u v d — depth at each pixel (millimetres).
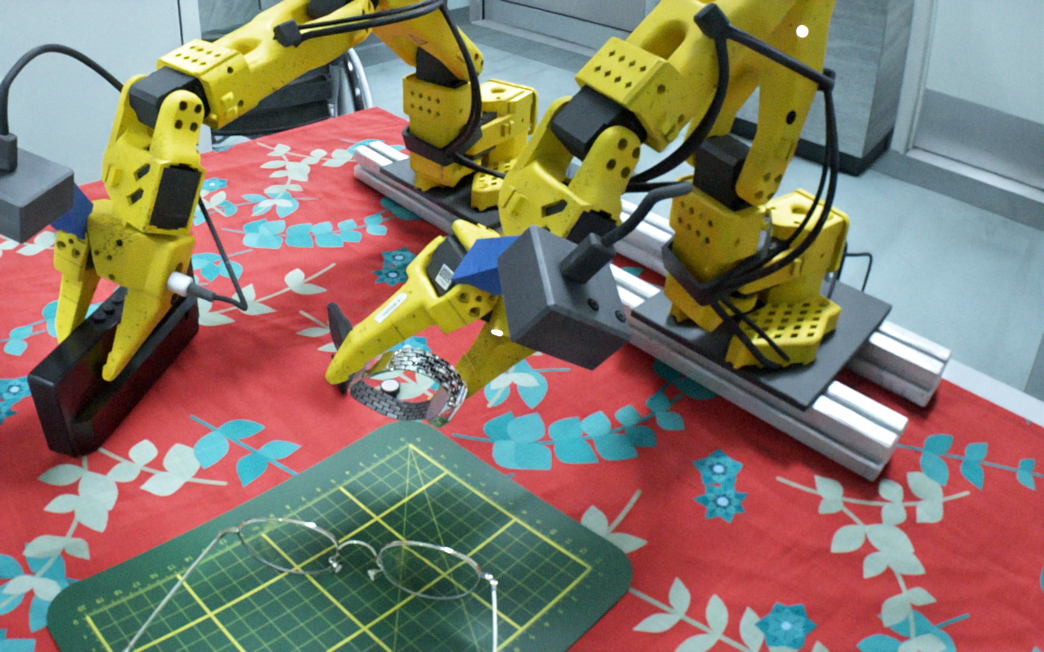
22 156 374
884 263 1882
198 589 323
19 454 415
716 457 367
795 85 337
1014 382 1271
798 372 372
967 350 1437
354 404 453
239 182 757
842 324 402
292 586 323
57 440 409
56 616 303
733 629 258
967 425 327
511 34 4356
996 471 284
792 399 354
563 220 322
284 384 475
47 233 675
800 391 357
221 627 300
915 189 2244
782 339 379
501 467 390
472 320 338
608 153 322
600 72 351
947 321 1565
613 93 335
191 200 414
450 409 340
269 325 537
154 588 323
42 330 537
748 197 353
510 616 293
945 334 1521
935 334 1533
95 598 315
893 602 238
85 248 415
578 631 278
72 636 292
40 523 364
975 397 345
